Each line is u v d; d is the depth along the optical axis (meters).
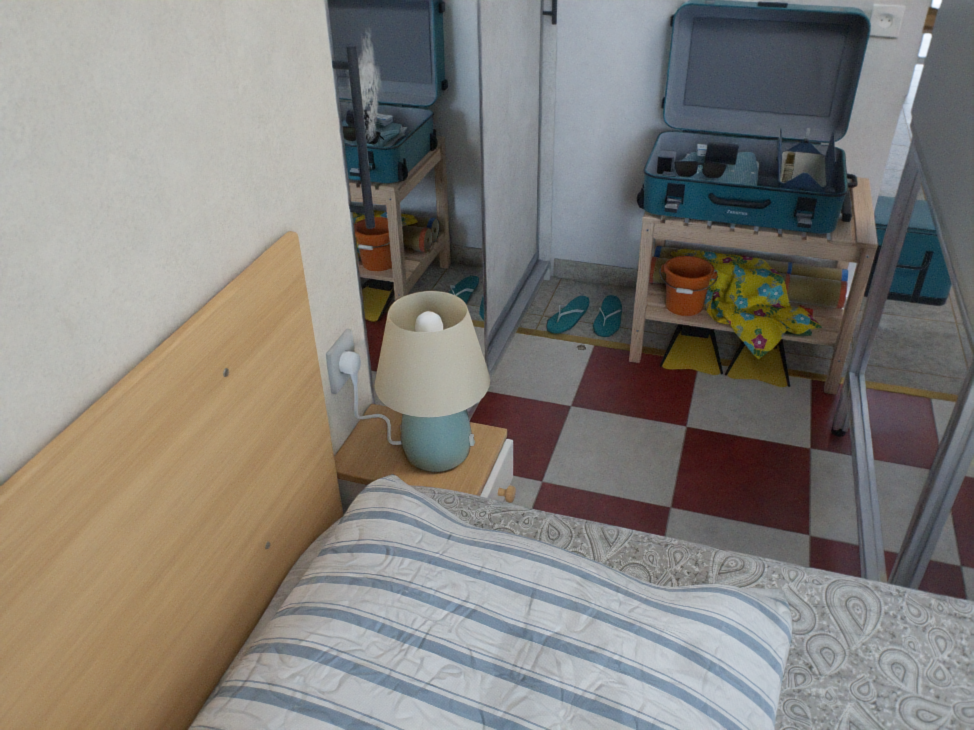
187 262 0.995
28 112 0.743
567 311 2.838
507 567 1.096
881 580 1.667
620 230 2.947
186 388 0.979
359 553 1.135
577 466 2.276
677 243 2.909
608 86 2.681
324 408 1.340
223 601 1.137
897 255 2.030
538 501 2.170
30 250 0.770
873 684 1.093
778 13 2.414
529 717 0.921
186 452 0.999
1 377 0.762
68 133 0.790
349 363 1.413
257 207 1.120
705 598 1.097
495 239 2.485
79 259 0.829
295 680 0.954
